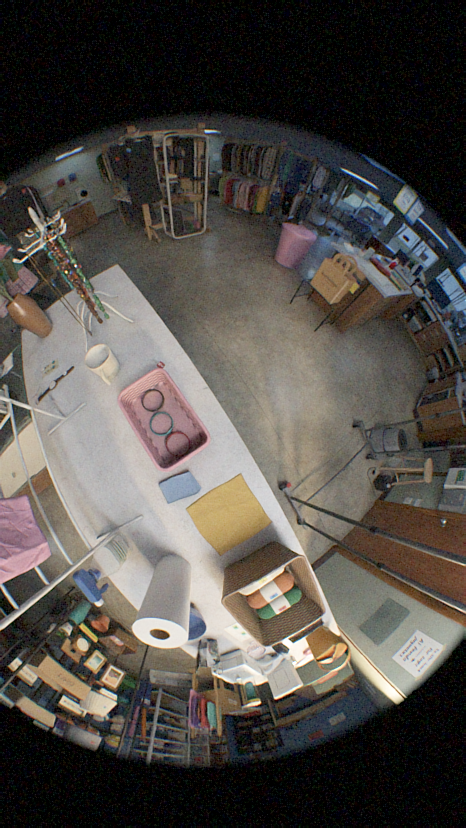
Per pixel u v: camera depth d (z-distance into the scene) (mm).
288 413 1510
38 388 569
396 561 681
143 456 550
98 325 595
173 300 1614
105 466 545
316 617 351
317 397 1530
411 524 803
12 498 210
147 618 242
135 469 546
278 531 532
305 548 1397
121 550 449
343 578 966
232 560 522
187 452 540
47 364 579
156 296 1621
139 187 695
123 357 580
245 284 1655
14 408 547
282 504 1437
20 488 1007
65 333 593
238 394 1519
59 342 589
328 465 1472
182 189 1030
